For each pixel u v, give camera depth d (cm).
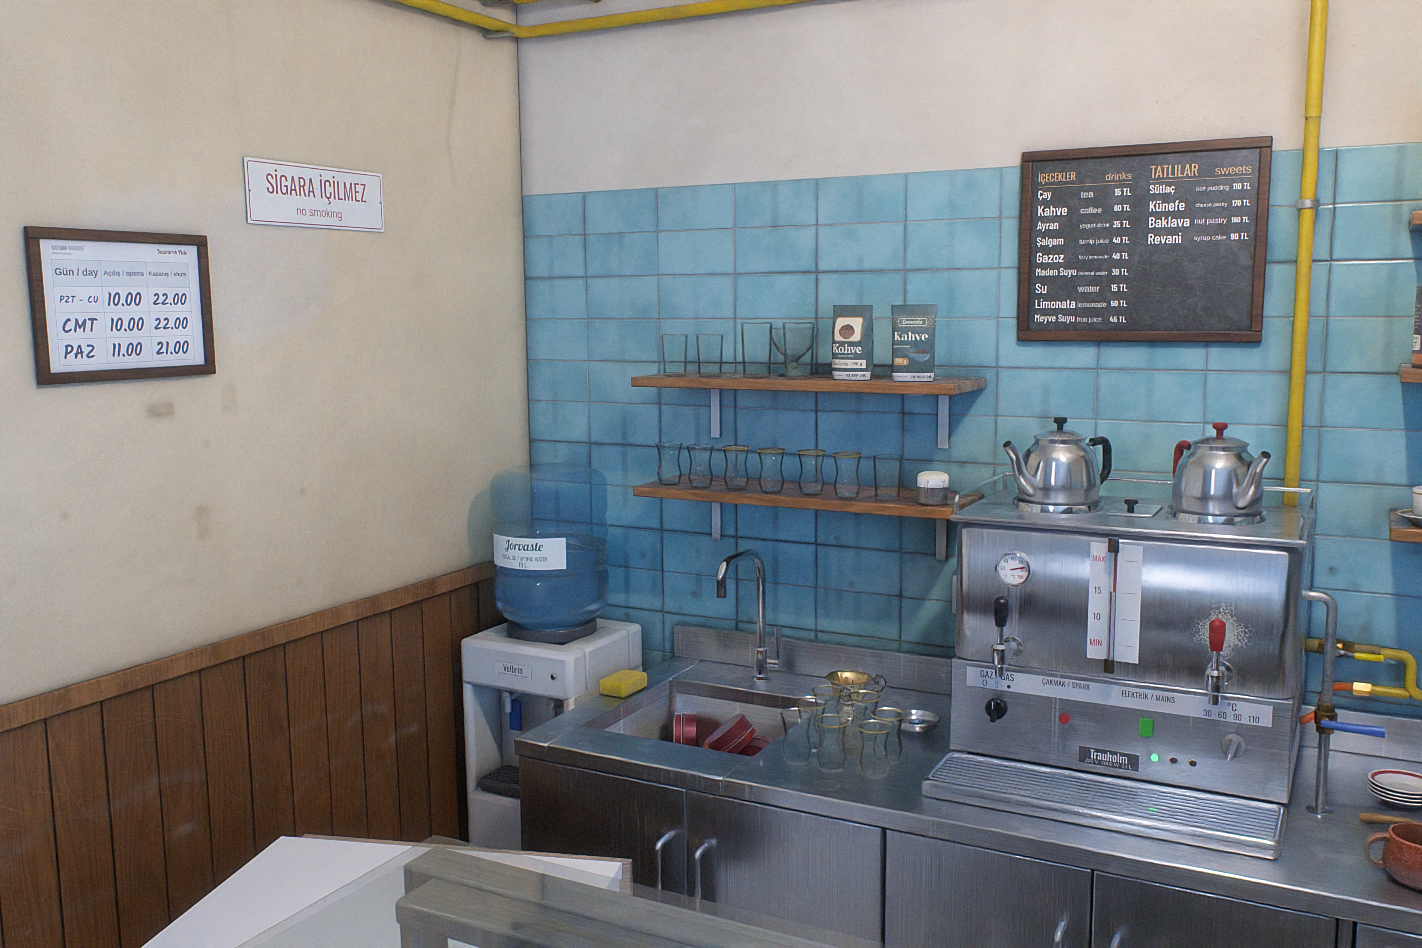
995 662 210.5
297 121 240.6
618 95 288.0
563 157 297.1
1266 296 229.7
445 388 283.3
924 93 254.6
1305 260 221.7
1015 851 197.8
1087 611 211.5
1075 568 211.5
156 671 218.1
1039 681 216.9
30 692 199.0
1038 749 218.7
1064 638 214.0
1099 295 242.5
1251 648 200.0
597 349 299.5
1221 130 229.7
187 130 218.8
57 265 198.2
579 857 209.5
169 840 224.2
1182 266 234.8
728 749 252.8
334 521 255.3
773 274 275.4
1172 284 236.0
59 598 202.5
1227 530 203.0
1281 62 223.7
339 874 198.1
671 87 281.3
